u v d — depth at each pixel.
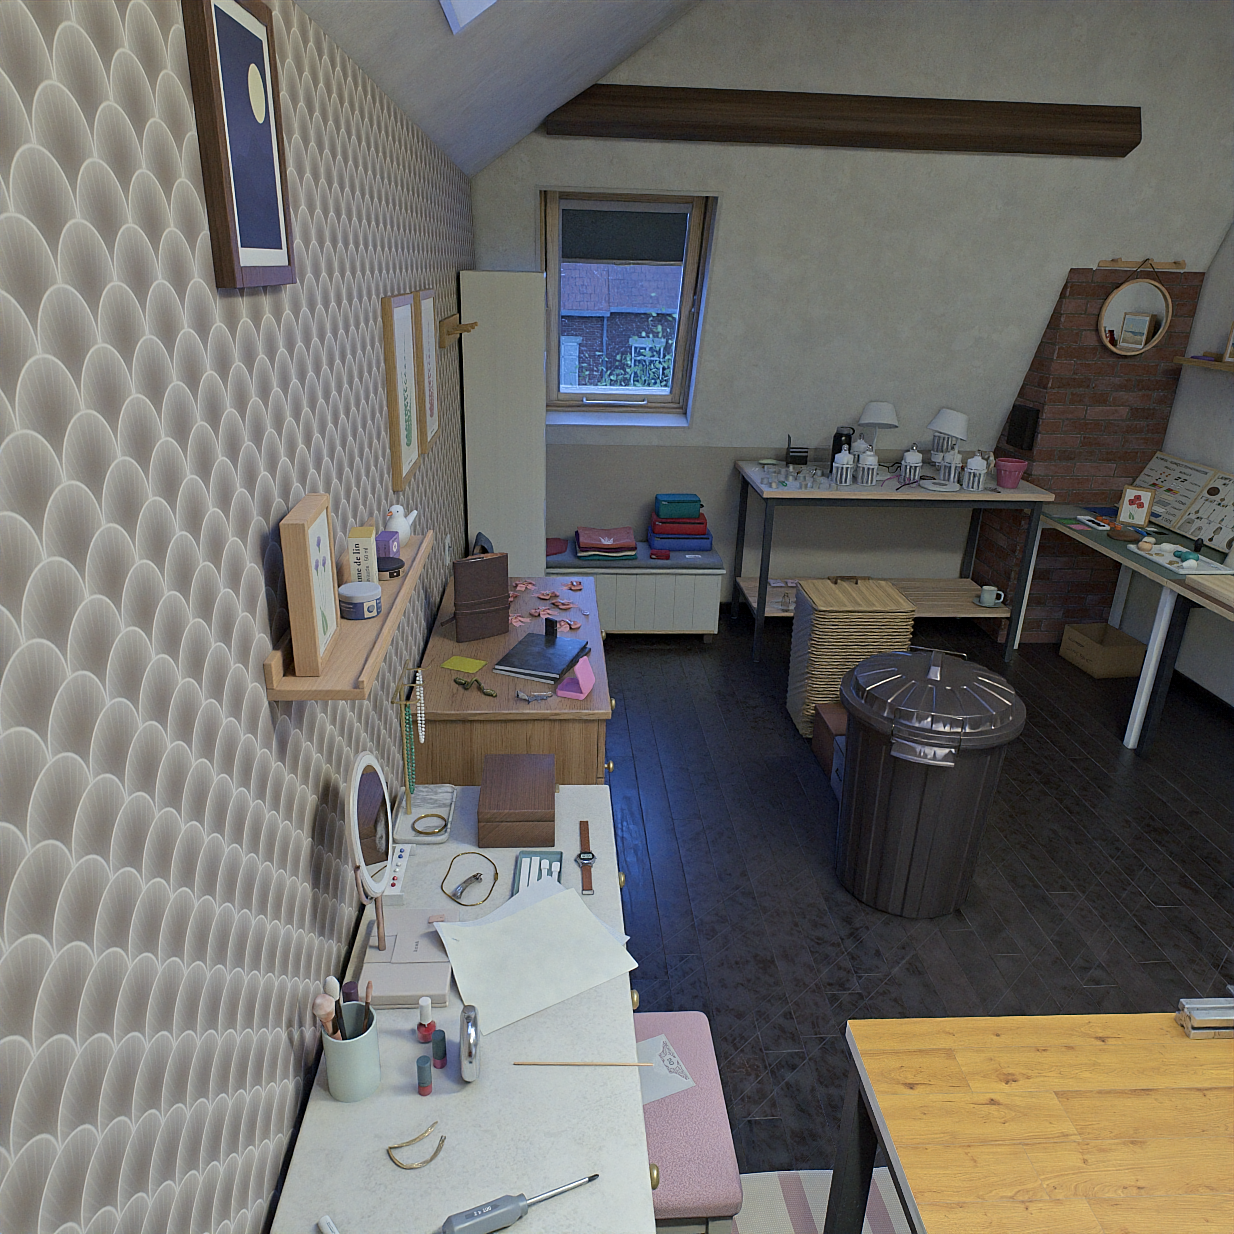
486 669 2.282
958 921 2.773
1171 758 3.759
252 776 1.060
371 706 1.756
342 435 1.509
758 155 3.784
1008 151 3.776
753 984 2.505
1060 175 3.901
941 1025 1.355
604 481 4.868
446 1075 1.286
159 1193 0.812
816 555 5.099
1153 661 3.683
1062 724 4.018
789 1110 2.132
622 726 3.886
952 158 3.829
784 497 4.226
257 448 1.076
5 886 0.582
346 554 1.506
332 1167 1.151
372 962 1.448
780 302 4.262
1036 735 3.915
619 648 4.676
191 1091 0.883
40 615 0.621
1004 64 3.581
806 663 3.752
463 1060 1.234
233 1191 1.000
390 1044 1.334
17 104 0.593
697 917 2.757
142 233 0.773
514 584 2.866
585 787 2.005
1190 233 4.114
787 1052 2.290
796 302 4.266
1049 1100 1.237
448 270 3.023
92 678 0.691
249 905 1.051
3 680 0.579
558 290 4.324
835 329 4.377
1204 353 4.244
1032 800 3.427
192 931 0.885
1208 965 2.625
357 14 1.404
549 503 4.892
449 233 3.050
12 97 0.587
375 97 1.781
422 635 2.441
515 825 1.770
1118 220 4.055
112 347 0.721
